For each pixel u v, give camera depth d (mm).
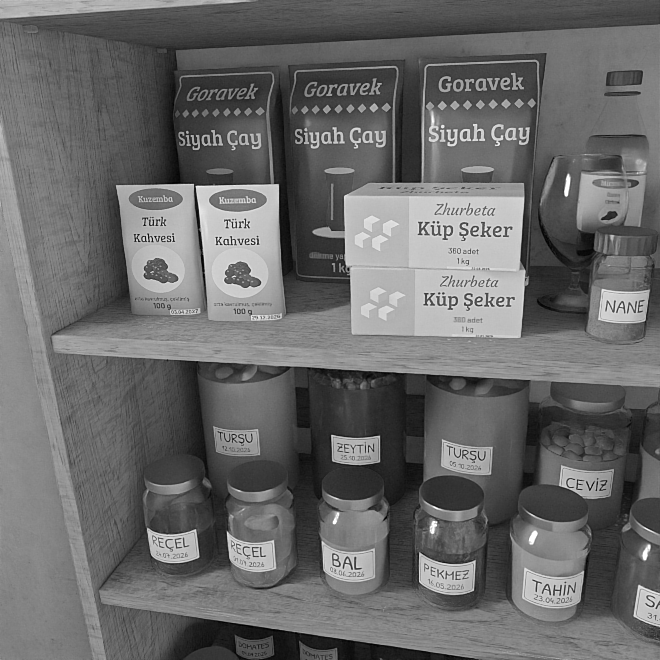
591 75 718
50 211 583
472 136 647
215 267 595
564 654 587
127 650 754
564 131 743
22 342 1009
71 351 589
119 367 709
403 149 788
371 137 671
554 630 614
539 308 620
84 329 600
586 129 738
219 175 725
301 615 642
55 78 582
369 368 530
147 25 561
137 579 698
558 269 762
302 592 672
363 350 527
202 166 725
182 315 633
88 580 674
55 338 588
